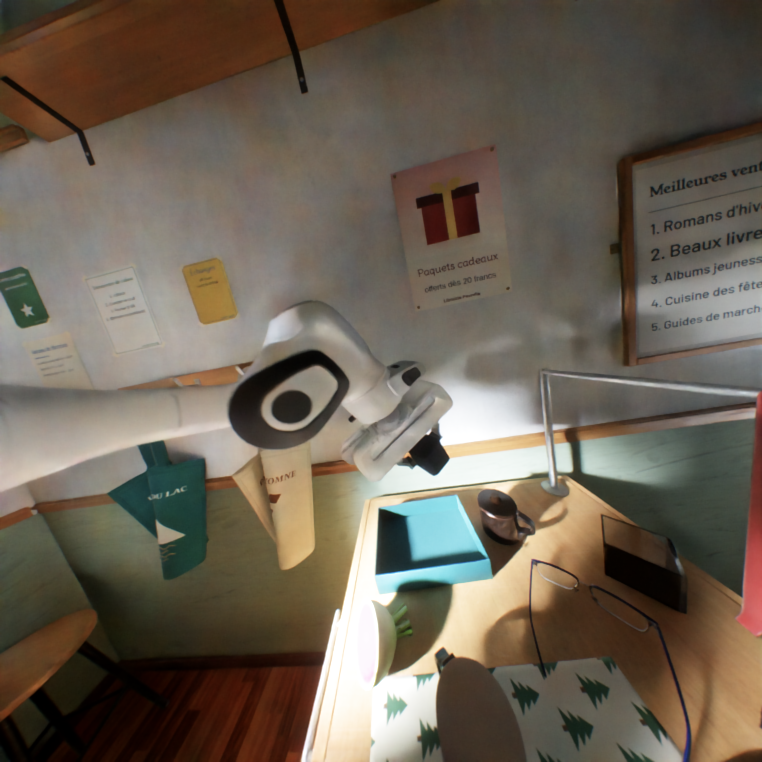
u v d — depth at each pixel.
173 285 0.597
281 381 0.150
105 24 0.398
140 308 0.612
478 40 0.453
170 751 0.670
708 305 0.500
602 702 0.223
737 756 0.185
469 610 0.320
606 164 0.474
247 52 0.464
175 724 0.724
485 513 0.422
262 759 0.625
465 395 0.590
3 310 0.650
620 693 0.226
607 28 0.434
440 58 0.463
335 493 0.677
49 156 0.560
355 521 0.690
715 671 0.228
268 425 0.147
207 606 0.807
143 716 0.756
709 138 0.439
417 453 0.299
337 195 0.525
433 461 0.293
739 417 0.535
